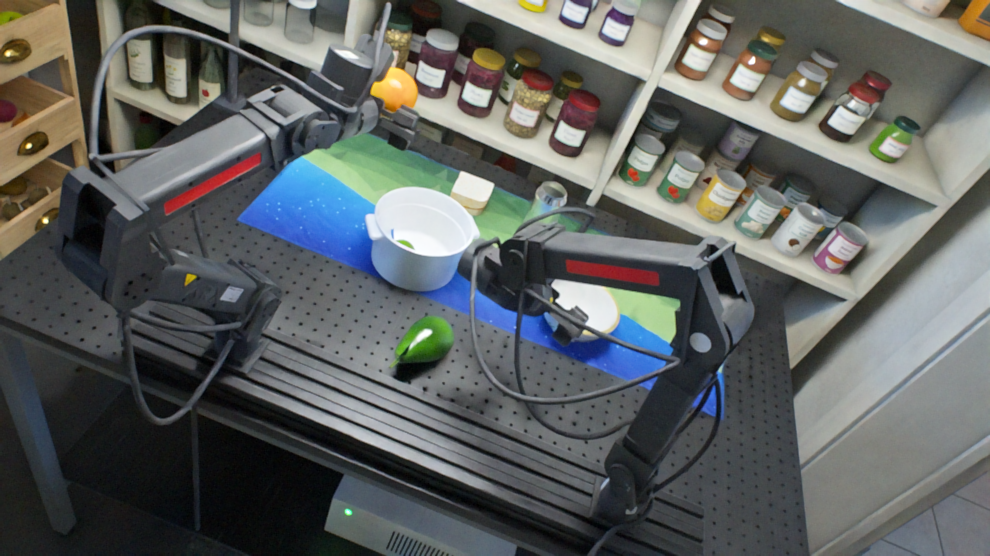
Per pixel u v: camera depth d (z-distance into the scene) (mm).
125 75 1899
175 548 1561
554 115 1732
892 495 1680
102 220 646
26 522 1509
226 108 1426
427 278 1195
